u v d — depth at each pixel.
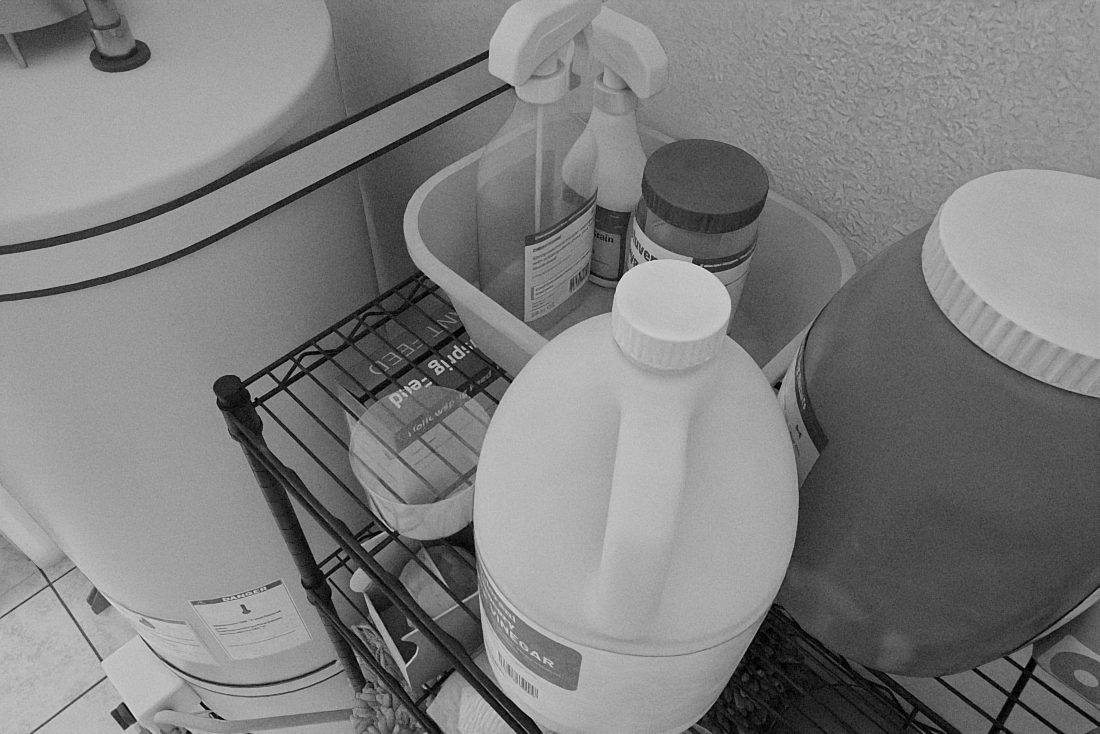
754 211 0.525
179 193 0.617
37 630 1.841
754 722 0.899
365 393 0.690
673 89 0.681
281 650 1.190
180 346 0.711
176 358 0.718
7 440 0.764
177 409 0.760
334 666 1.301
